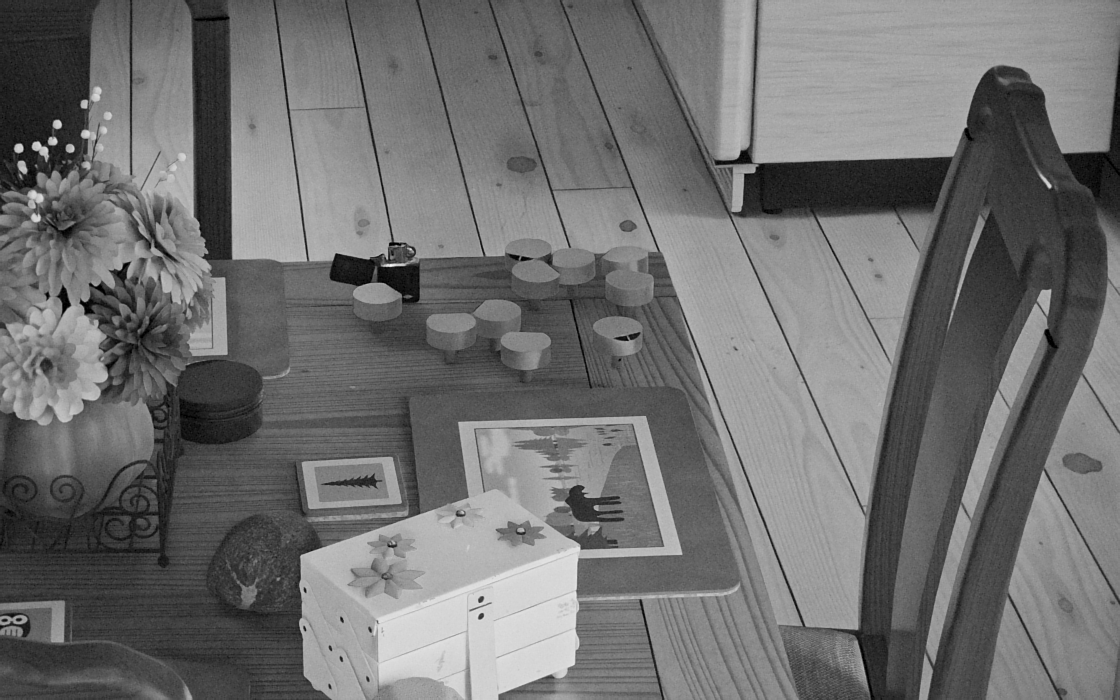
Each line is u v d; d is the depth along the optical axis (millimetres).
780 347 4221
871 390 4104
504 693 2039
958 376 2374
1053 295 2136
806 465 3907
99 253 2068
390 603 1937
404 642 1945
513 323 2490
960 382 2364
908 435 2587
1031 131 2309
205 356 2484
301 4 5482
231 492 2287
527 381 2461
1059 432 4000
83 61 2702
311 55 5243
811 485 3858
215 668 2051
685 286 4399
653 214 4635
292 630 2108
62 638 2076
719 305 4342
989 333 2308
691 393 2447
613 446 2352
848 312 4327
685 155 4852
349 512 2248
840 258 4497
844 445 3958
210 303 2577
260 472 2316
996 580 2222
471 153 4846
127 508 2262
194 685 2031
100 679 1593
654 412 2405
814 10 4460
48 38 2685
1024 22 4513
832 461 3918
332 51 5262
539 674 2035
